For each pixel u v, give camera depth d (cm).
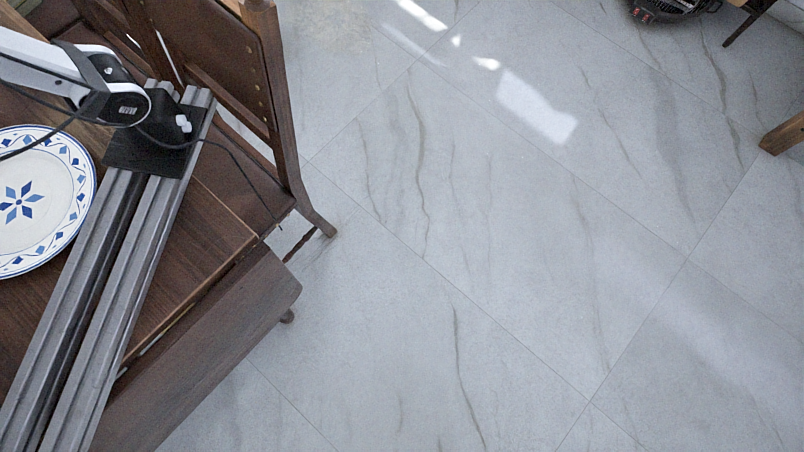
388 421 132.1
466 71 173.5
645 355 140.0
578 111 168.8
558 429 132.4
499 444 130.7
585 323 142.8
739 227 154.9
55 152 72.6
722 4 175.8
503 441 131.0
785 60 179.0
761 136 167.1
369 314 142.1
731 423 134.1
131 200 70.4
